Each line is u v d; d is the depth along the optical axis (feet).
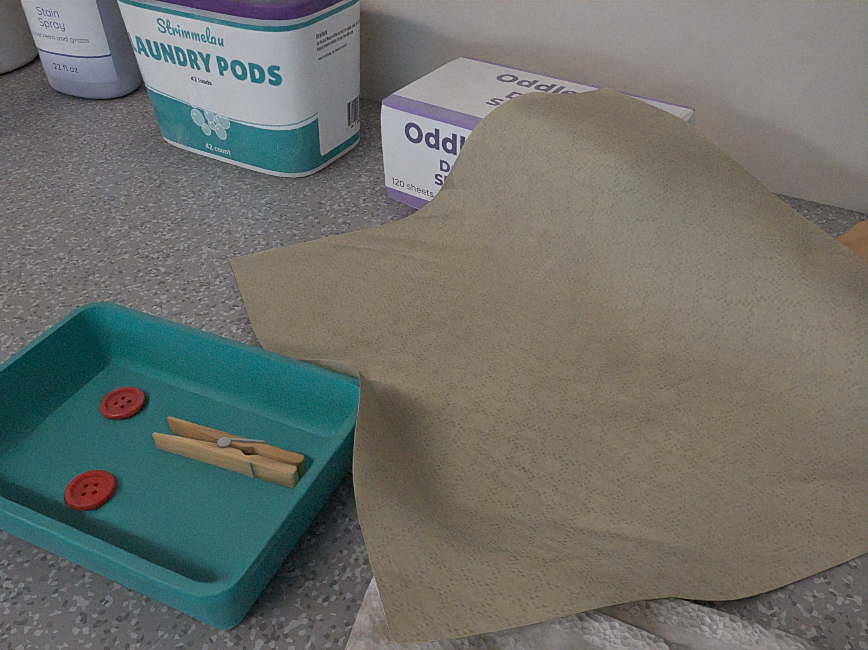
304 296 1.520
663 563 1.022
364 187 1.860
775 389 1.285
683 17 1.714
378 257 1.621
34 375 1.246
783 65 1.664
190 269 1.605
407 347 1.395
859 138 1.665
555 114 1.521
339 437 1.077
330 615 0.997
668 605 0.932
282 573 1.045
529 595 0.907
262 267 1.600
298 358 1.346
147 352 1.324
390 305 1.493
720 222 1.418
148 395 1.298
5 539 1.097
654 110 1.593
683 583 0.987
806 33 1.609
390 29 2.114
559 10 1.847
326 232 1.707
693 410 1.262
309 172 1.900
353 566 1.052
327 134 1.890
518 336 1.414
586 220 1.472
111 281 1.576
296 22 1.662
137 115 2.200
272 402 1.249
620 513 1.103
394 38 2.123
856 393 1.247
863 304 1.303
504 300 1.499
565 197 1.481
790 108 1.703
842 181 1.730
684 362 1.349
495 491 1.141
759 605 0.998
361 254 1.631
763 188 1.483
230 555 1.053
